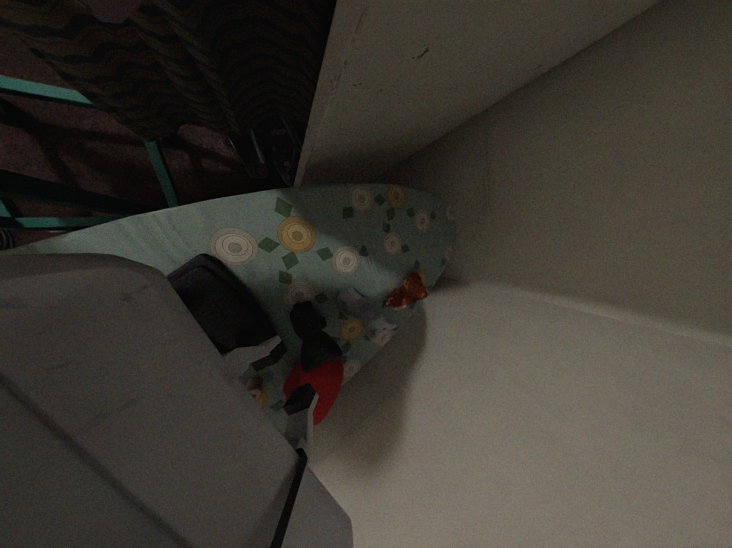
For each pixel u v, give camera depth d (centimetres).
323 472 24.9
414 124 23.0
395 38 8.9
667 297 23.5
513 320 36.8
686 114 16.6
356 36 8.0
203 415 5.9
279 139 70.5
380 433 27.1
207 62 22.7
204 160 71.5
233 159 76.5
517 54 14.8
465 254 49.8
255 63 28.4
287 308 22.5
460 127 34.0
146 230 14.4
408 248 32.1
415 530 17.8
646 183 20.5
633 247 23.8
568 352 27.6
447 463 21.5
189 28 18.4
